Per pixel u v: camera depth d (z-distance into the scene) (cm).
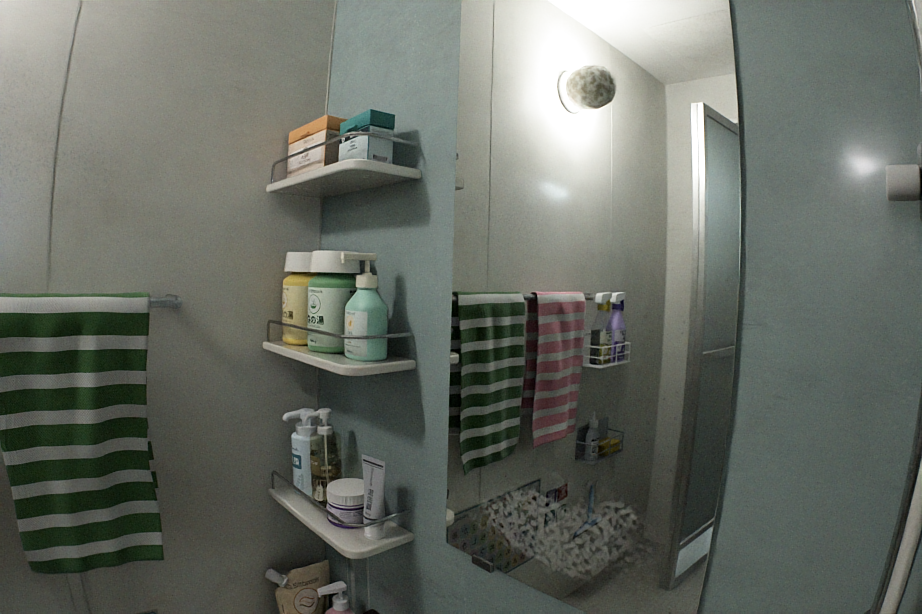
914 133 33.3
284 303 91.6
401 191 83.0
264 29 89.5
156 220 79.1
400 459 84.3
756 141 44.0
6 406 57.8
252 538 93.7
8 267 62.0
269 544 96.4
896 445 34.9
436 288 77.0
